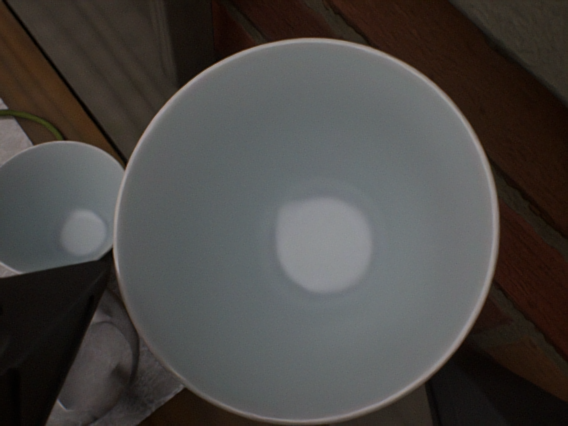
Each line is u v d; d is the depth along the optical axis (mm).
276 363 119
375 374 106
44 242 326
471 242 105
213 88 124
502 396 98
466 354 116
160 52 381
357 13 257
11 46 404
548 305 267
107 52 412
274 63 122
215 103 126
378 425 317
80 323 104
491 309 315
